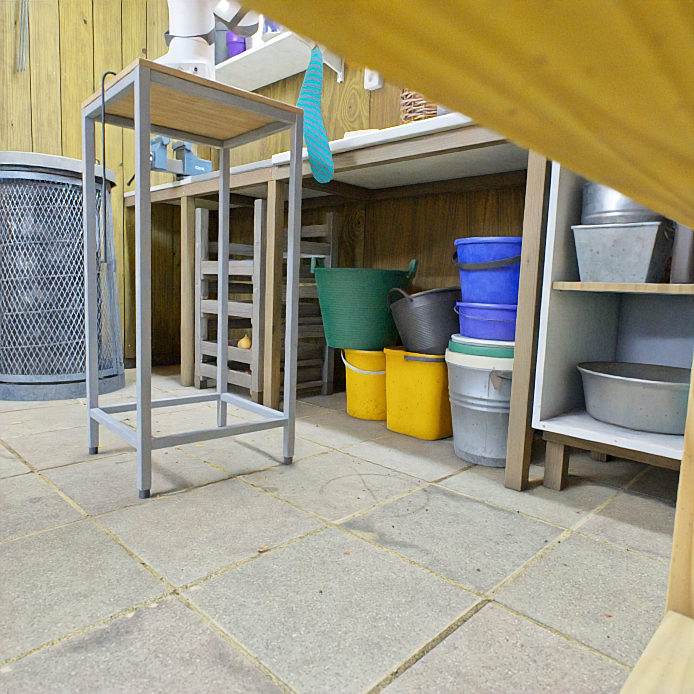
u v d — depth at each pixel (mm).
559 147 197
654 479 1436
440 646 729
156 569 895
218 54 2590
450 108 160
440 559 964
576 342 1387
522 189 1857
